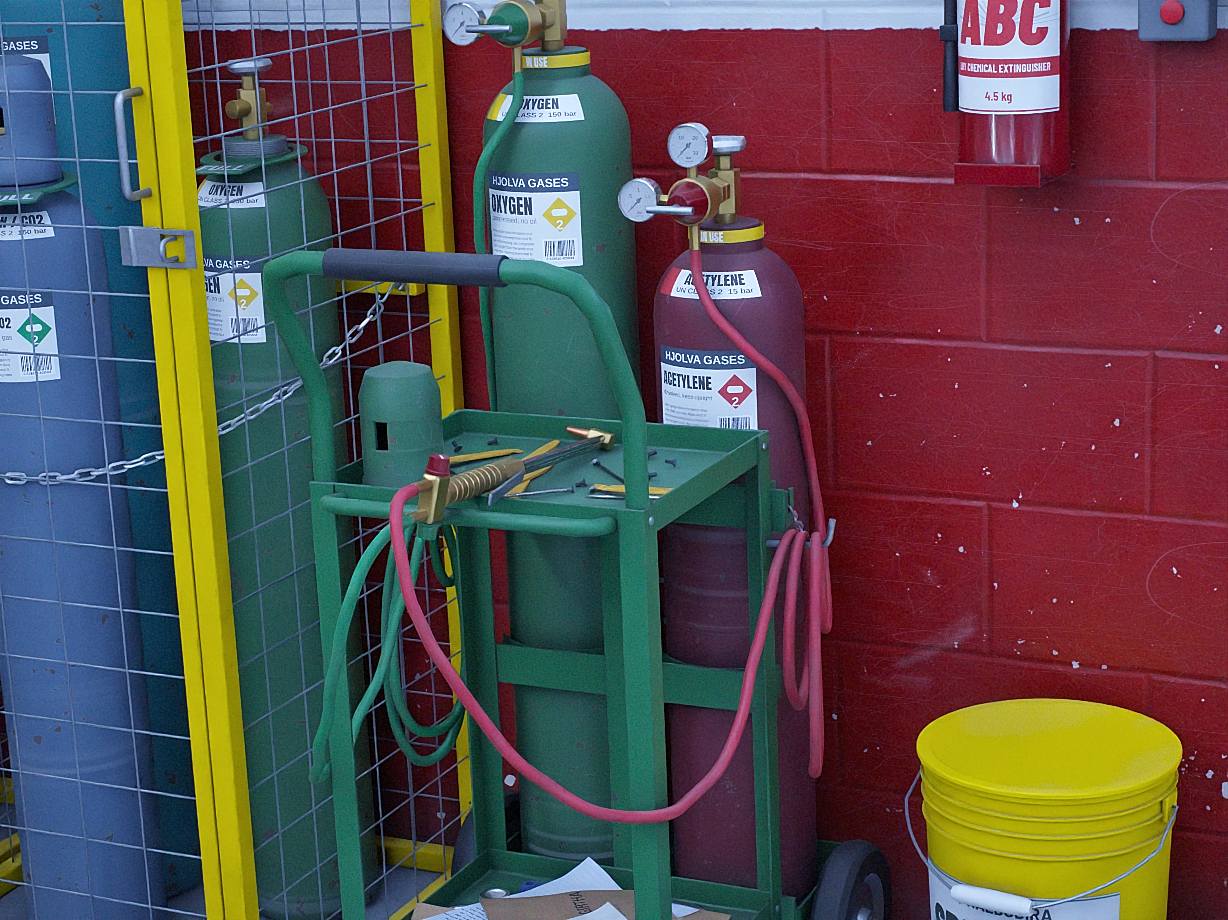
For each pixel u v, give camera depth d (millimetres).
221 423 3212
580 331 2985
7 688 3134
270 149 3154
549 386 3003
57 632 3078
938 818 2891
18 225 2850
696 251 2865
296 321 2643
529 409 3021
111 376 3071
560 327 2982
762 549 2875
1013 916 2838
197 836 3484
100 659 3104
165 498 3357
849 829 3277
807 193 3080
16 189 2833
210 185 3154
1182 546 2989
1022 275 2990
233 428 3133
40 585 3062
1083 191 2932
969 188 2991
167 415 2810
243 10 3360
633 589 2595
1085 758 2876
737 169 2926
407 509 2627
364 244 3370
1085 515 3031
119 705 3134
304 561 3240
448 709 3502
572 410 3008
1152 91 2869
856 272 3079
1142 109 2879
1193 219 2886
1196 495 2966
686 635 3013
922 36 2969
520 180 2947
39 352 2990
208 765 2911
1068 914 2822
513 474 2702
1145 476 2987
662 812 2642
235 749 2897
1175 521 2985
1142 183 2900
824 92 3038
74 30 3147
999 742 2936
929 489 3109
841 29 3009
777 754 2966
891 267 3058
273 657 3268
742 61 3074
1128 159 2900
